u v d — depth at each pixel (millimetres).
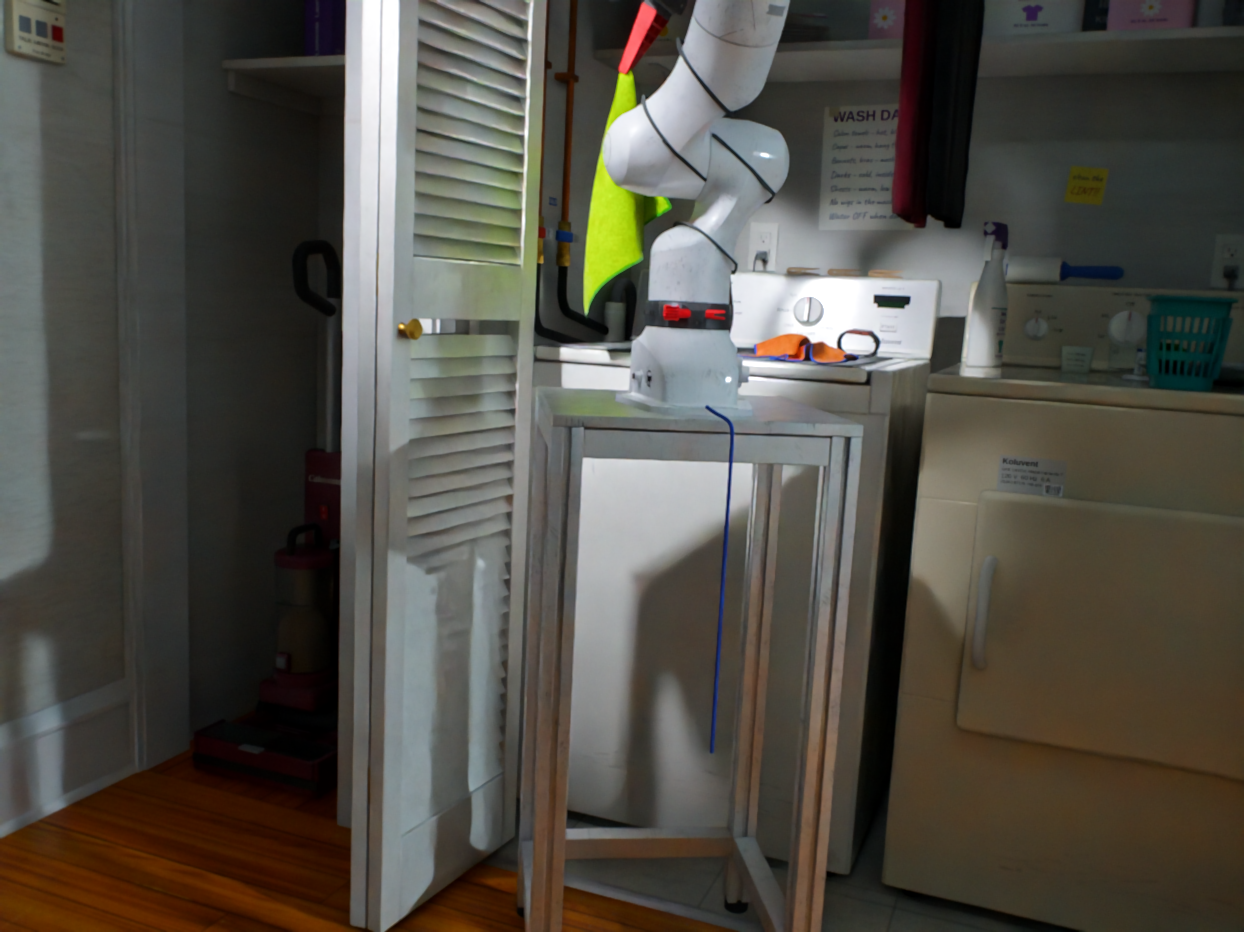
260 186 2450
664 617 1994
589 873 1951
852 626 1867
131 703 2229
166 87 2135
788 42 2317
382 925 1714
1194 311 1649
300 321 2626
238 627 2533
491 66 1718
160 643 2271
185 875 1877
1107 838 1755
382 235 1561
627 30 2607
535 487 1688
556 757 1395
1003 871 1823
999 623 1744
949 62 1643
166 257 2179
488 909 1821
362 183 1561
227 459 2442
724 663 1961
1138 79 2313
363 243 1572
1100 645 1692
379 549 1628
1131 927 1758
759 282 2457
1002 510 1721
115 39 2037
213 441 2396
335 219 2631
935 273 2511
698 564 1957
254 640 2590
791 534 1887
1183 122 2292
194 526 2369
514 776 2018
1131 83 2319
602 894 1884
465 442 1777
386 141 1539
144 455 2179
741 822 1819
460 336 1750
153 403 2186
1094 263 2387
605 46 2500
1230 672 1629
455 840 1869
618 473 1993
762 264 2652
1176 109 2294
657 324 1471
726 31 1301
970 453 1761
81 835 1993
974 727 1778
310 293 2198
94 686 2160
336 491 2322
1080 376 1926
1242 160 2261
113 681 2203
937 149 1668
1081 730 1717
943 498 1786
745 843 1802
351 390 1948
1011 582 1729
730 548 1931
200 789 2196
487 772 1951
